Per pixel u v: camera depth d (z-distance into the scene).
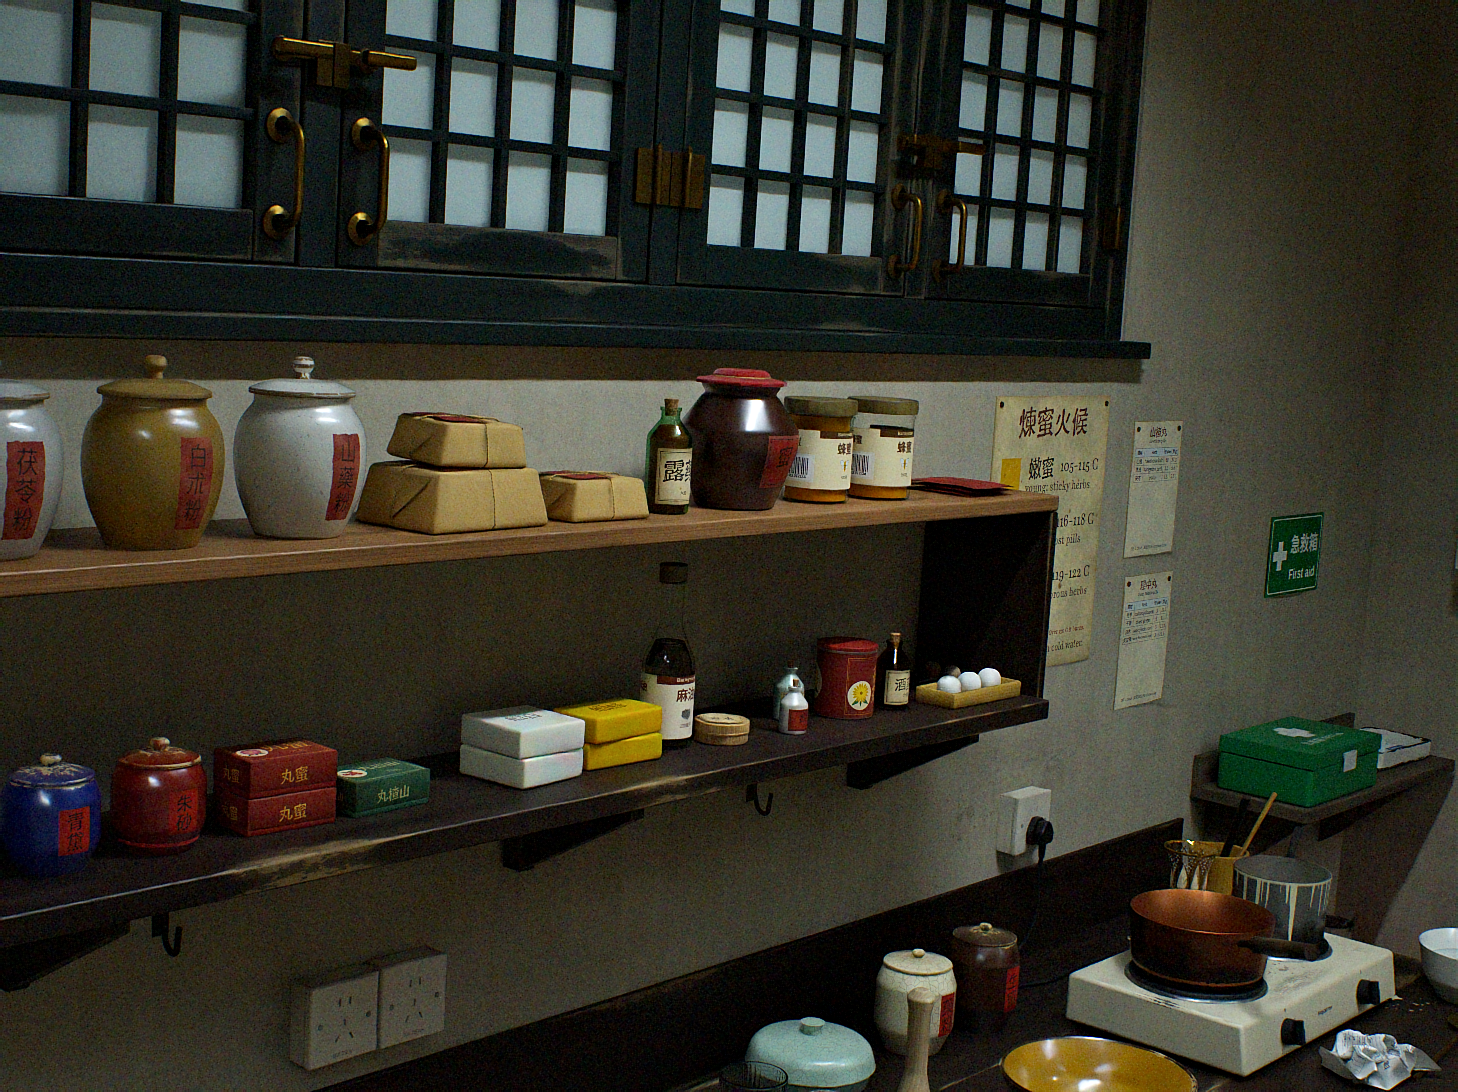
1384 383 3.740
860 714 2.398
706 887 2.469
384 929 2.091
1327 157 3.451
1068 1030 2.702
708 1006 2.483
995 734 2.905
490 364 2.100
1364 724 3.822
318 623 1.977
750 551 2.448
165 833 1.685
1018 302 2.824
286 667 1.955
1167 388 3.143
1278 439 3.447
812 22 2.428
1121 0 2.920
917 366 2.651
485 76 2.081
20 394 1.536
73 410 1.748
